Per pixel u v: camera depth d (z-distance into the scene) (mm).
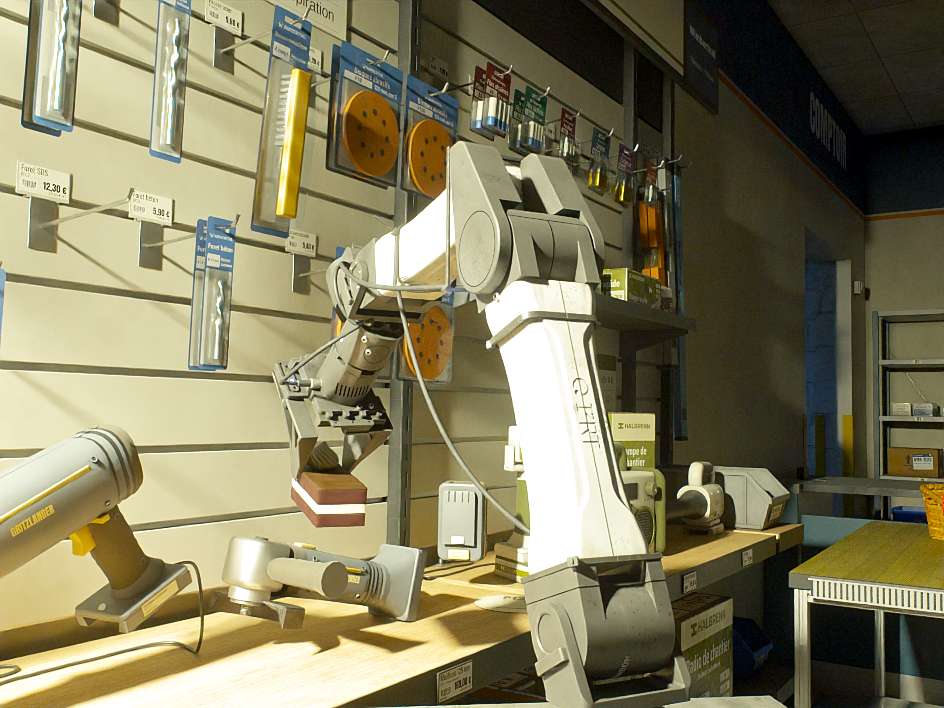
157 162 1207
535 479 602
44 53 933
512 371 634
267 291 1369
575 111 2265
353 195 1539
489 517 1879
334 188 1499
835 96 5018
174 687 933
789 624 3597
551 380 598
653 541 1825
